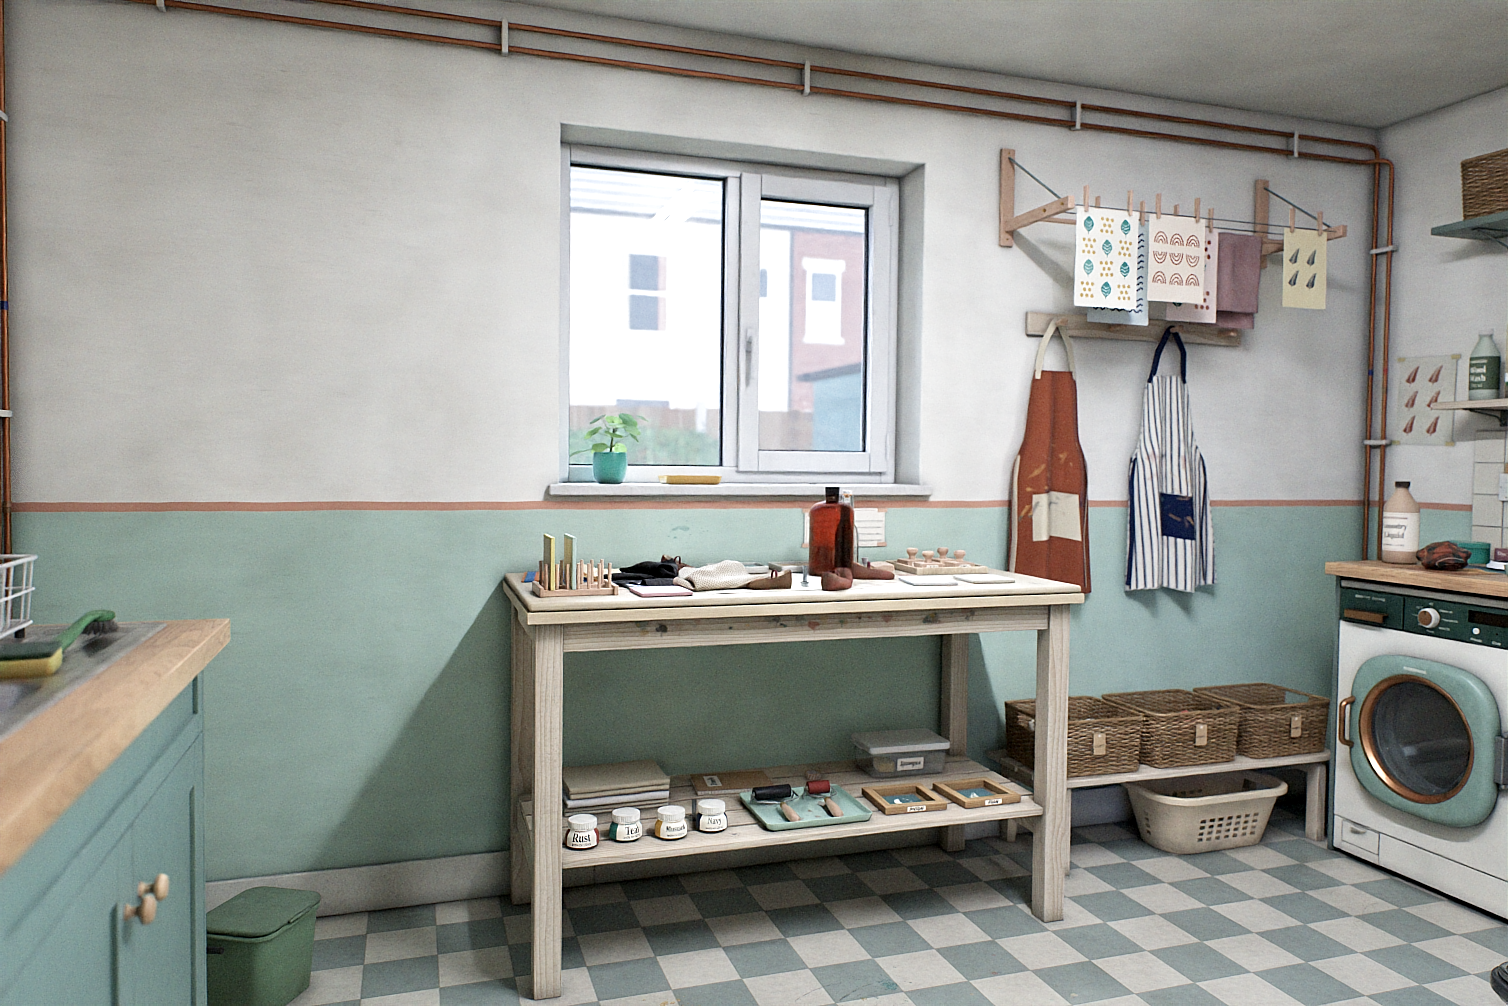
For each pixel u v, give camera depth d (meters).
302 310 2.649
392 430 2.729
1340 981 2.429
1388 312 3.686
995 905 2.823
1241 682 3.653
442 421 2.768
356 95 2.671
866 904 2.820
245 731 2.644
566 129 2.897
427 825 2.794
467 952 2.522
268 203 2.615
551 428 2.860
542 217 2.831
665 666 2.988
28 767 0.941
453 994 2.324
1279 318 3.647
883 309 3.330
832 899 2.850
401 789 2.769
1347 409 3.761
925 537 3.238
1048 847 2.713
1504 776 2.710
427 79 2.724
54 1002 1.063
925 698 3.259
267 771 2.663
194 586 2.594
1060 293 3.360
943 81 3.199
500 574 2.831
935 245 3.211
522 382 2.830
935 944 2.591
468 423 2.789
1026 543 3.296
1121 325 3.336
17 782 0.898
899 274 3.360
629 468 3.110
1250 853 3.222
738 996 2.330
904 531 3.214
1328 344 3.722
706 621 2.405
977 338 3.270
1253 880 3.013
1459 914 2.800
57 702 1.186
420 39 2.693
